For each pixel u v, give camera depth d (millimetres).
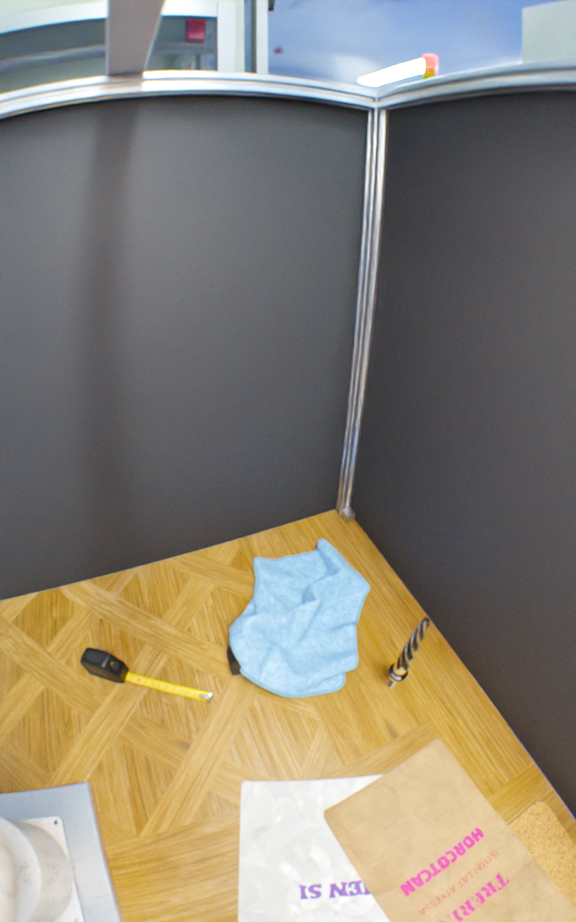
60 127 257
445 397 409
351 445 611
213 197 355
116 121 274
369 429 579
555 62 150
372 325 500
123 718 407
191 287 403
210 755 379
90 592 559
